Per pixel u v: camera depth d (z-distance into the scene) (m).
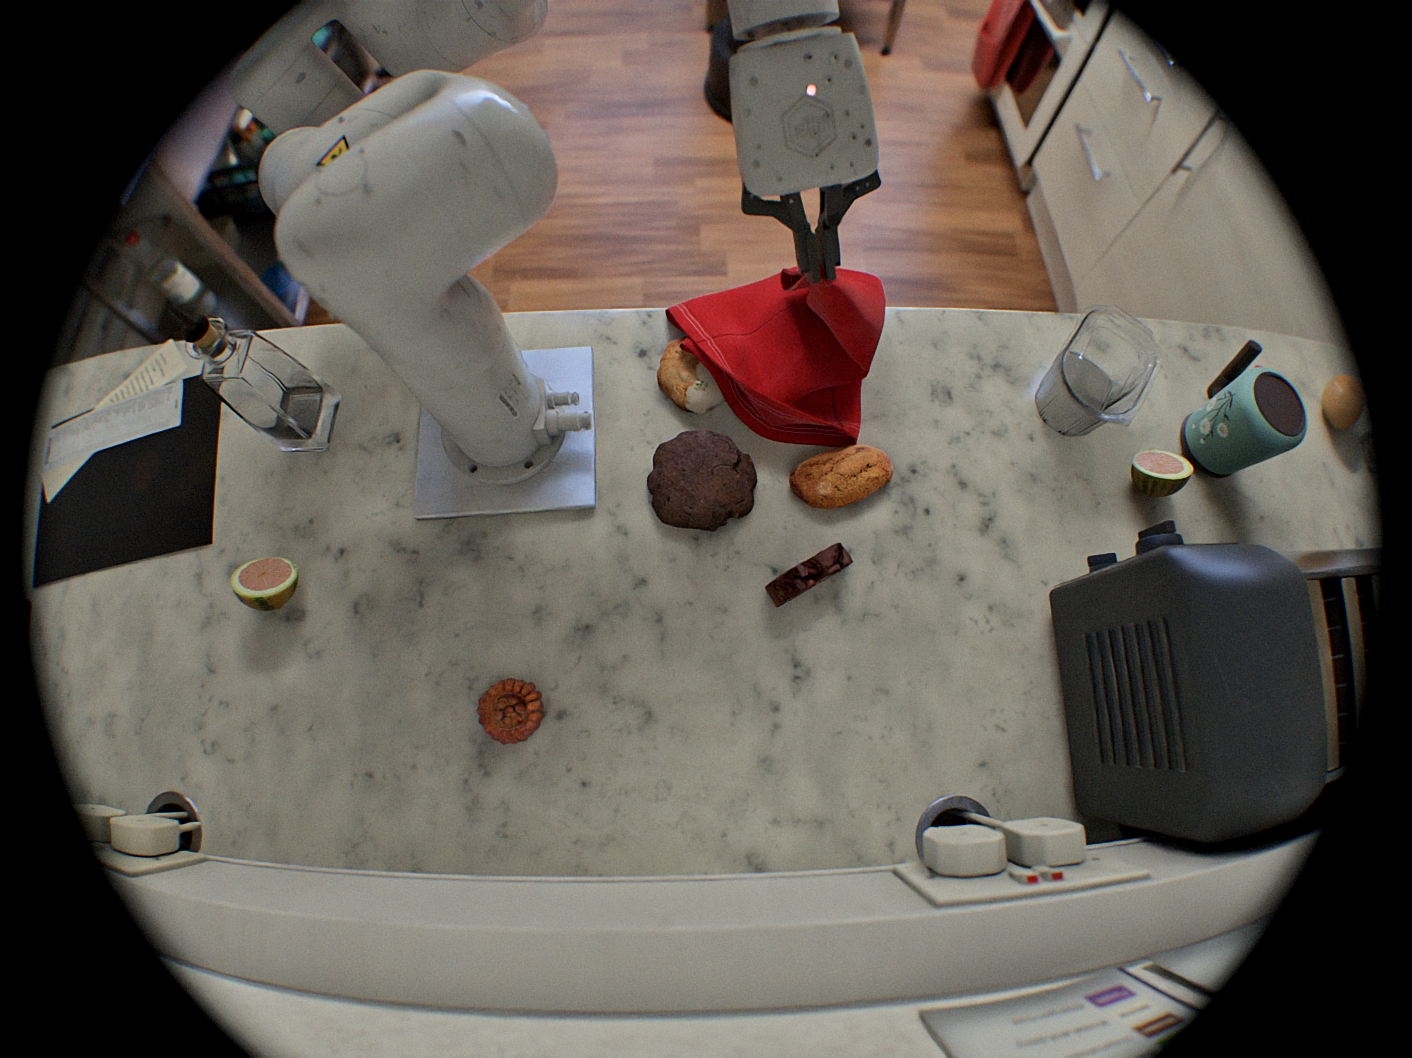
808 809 0.514
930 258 1.757
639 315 0.644
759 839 0.507
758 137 0.395
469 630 0.551
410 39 0.434
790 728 0.532
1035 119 1.605
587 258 1.739
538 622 0.554
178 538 0.568
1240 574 0.356
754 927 0.312
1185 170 1.084
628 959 0.306
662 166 1.841
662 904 0.359
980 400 0.621
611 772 0.520
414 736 0.525
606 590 0.563
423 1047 0.258
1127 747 0.434
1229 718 0.344
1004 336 0.644
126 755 0.511
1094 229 1.433
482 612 0.556
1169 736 0.389
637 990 0.302
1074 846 0.363
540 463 0.574
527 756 0.523
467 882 0.402
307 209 0.287
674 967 0.306
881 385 0.624
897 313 0.649
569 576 0.566
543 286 1.711
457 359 0.406
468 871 0.496
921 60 2.019
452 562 0.568
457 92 0.309
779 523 0.583
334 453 0.597
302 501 0.583
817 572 0.544
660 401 0.616
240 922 0.304
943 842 0.372
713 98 1.881
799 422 0.589
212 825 0.498
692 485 0.568
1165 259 1.196
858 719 0.534
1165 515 0.590
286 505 0.582
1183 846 0.384
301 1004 0.284
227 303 1.398
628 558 0.571
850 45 0.365
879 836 0.508
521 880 0.408
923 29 2.078
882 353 0.635
